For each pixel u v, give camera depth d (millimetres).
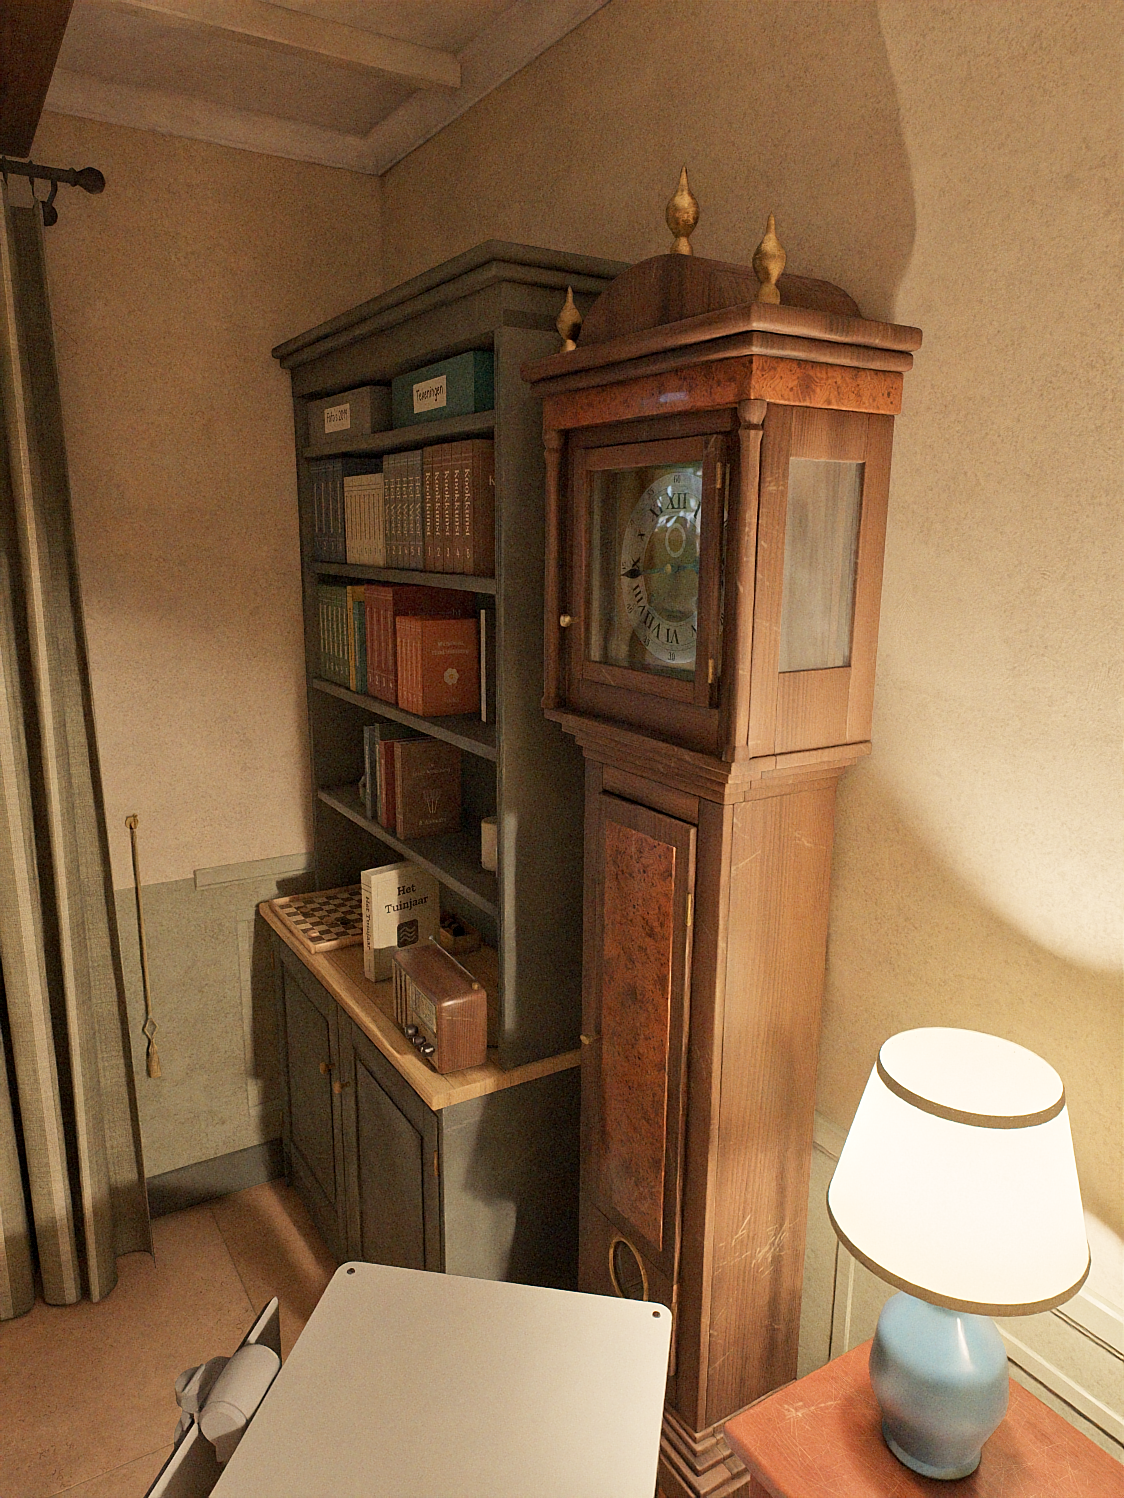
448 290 1715
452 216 2291
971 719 1273
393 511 2124
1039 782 1203
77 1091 2342
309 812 2817
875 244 1321
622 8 1706
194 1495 1173
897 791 1385
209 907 2719
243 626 2628
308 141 2471
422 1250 2020
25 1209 2487
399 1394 1173
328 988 2285
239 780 2698
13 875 2203
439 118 2270
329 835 2776
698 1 1550
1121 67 1039
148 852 2608
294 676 2723
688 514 1397
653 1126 1538
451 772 2310
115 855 2567
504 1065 1907
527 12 1871
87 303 2310
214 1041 2796
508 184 2073
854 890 1472
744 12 1472
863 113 1315
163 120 2310
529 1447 1107
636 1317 1291
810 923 1473
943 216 1232
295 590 2681
